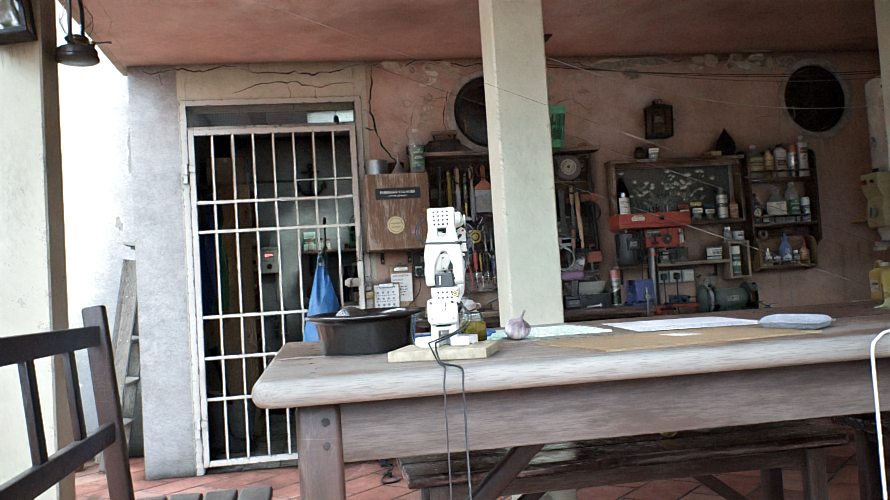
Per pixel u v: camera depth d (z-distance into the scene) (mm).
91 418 5236
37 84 2725
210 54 4505
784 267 5025
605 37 4661
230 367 5769
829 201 5217
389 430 1285
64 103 5326
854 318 1810
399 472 4296
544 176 2966
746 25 4605
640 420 1346
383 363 1422
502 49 2971
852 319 1782
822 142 5234
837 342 1347
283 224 7262
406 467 2219
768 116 5189
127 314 4849
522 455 1819
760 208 5048
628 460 2197
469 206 4835
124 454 2010
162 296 4577
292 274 7247
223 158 5900
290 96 4749
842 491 3400
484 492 1802
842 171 5243
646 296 4279
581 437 1330
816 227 5088
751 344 1335
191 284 4597
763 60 5206
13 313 2672
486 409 1310
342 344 1657
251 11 3879
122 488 2001
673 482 3724
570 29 4472
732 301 4792
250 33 4196
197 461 4545
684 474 2253
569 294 4927
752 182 5088
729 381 1373
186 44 4306
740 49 5096
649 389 1352
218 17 3932
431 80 4878
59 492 2669
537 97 2980
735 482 3655
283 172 7289
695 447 2237
